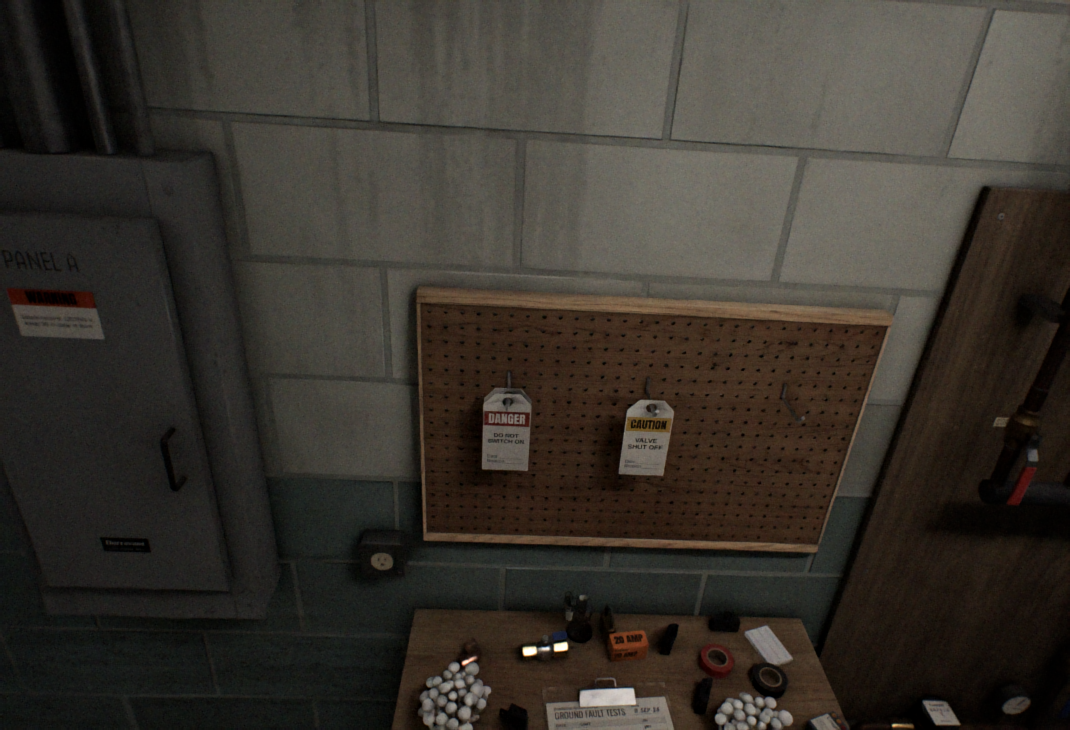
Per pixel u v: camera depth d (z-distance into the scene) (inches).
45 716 58.02
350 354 42.71
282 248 39.39
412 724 44.42
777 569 52.40
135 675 55.94
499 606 53.55
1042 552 51.32
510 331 41.20
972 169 38.37
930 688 58.45
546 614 53.30
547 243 39.70
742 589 53.33
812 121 36.86
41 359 36.53
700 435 45.14
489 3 33.79
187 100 35.47
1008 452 42.22
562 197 38.46
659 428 42.41
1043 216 38.96
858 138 37.37
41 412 38.07
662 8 34.12
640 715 45.86
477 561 51.13
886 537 50.17
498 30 34.36
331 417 44.82
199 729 59.50
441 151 37.03
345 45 34.47
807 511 48.48
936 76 35.98
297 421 44.89
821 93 36.19
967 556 51.29
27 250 33.71
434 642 50.26
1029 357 43.31
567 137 36.98
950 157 38.01
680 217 39.20
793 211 39.27
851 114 36.75
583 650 50.50
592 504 47.63
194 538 42.64
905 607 53.69
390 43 34.49
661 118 36.55
